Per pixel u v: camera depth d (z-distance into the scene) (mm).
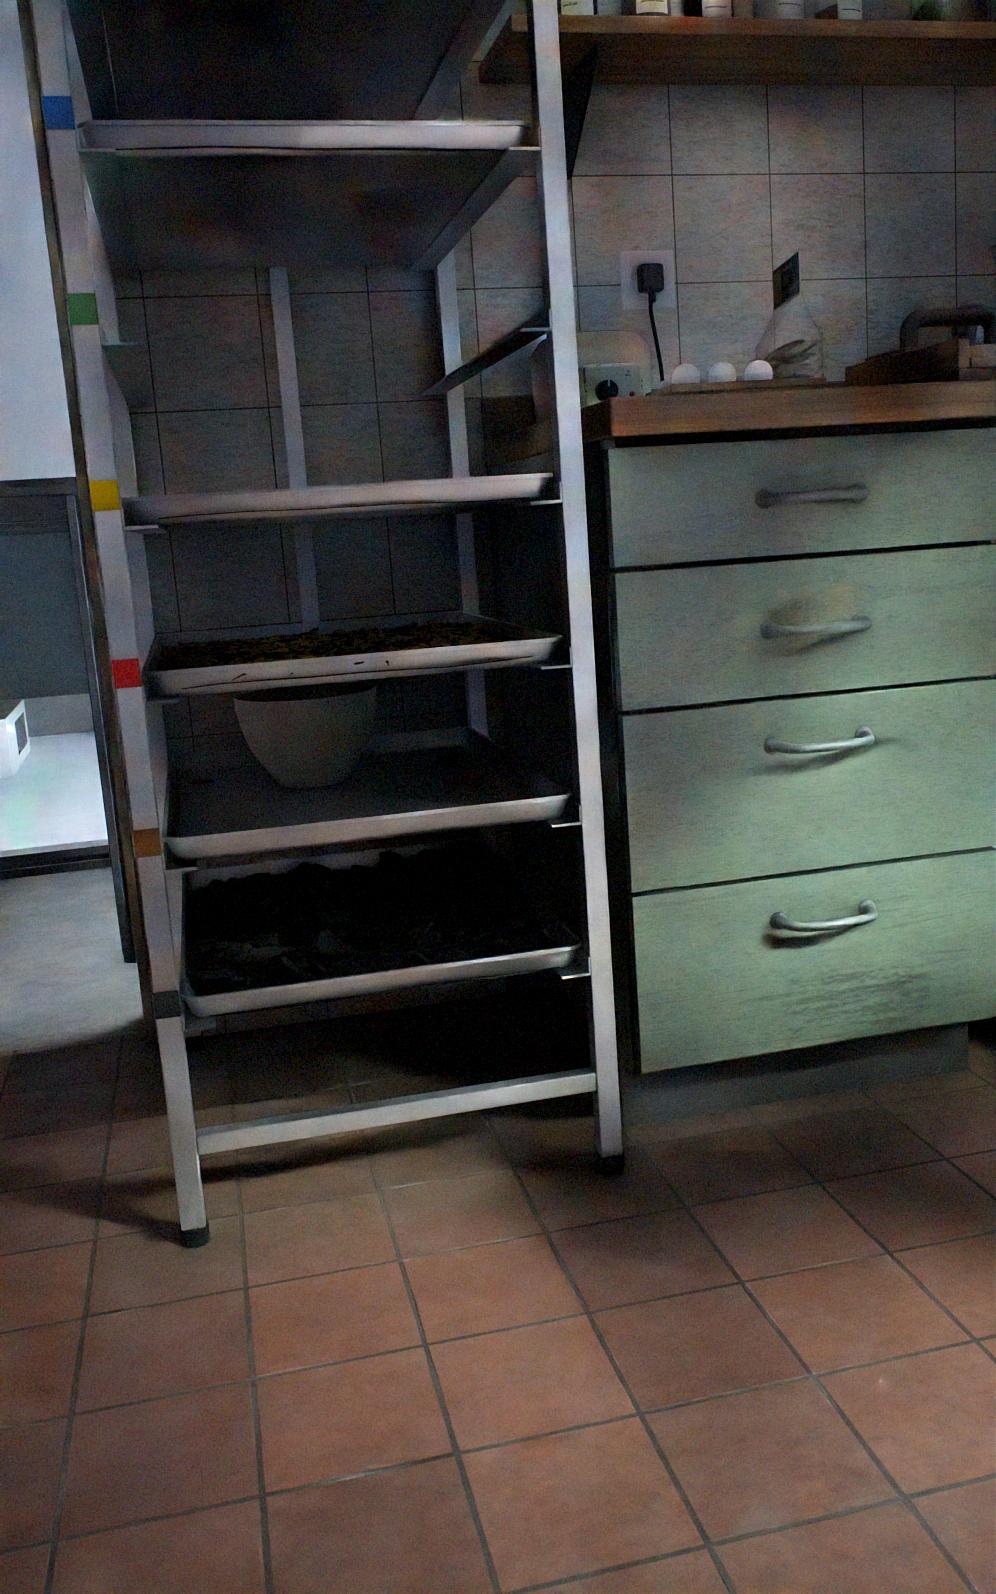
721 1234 1371
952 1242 1328
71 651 4666
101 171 1294
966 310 1706
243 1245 1412
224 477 1896
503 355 1524
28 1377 1209
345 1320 1265
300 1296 1310
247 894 1842
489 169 1390
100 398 1263
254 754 1733
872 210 2051
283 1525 1007
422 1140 1628
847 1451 1045
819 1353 1168
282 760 1692
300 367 1896
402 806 1571
